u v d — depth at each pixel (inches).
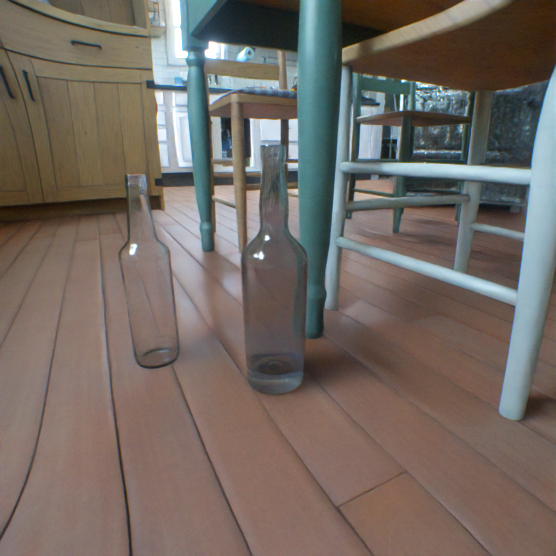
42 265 38.84
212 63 49.26
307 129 18.86
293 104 40.92
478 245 47.95
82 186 69.47
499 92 71.98
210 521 11.38
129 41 65.64
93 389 18.06
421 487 12.60
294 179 162.36
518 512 11.71
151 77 69.30
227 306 28.28
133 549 10.50
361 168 22.09
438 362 20.63
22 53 59.71
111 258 41.53
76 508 11.73
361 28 46.22
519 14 14.13
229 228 59.35
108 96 67.01
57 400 17.07
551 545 11.06
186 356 21.19
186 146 134.38
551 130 12.46
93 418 15.98
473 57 19.00
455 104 76.36
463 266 32.90
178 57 147.28
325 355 21.31
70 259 41.22
